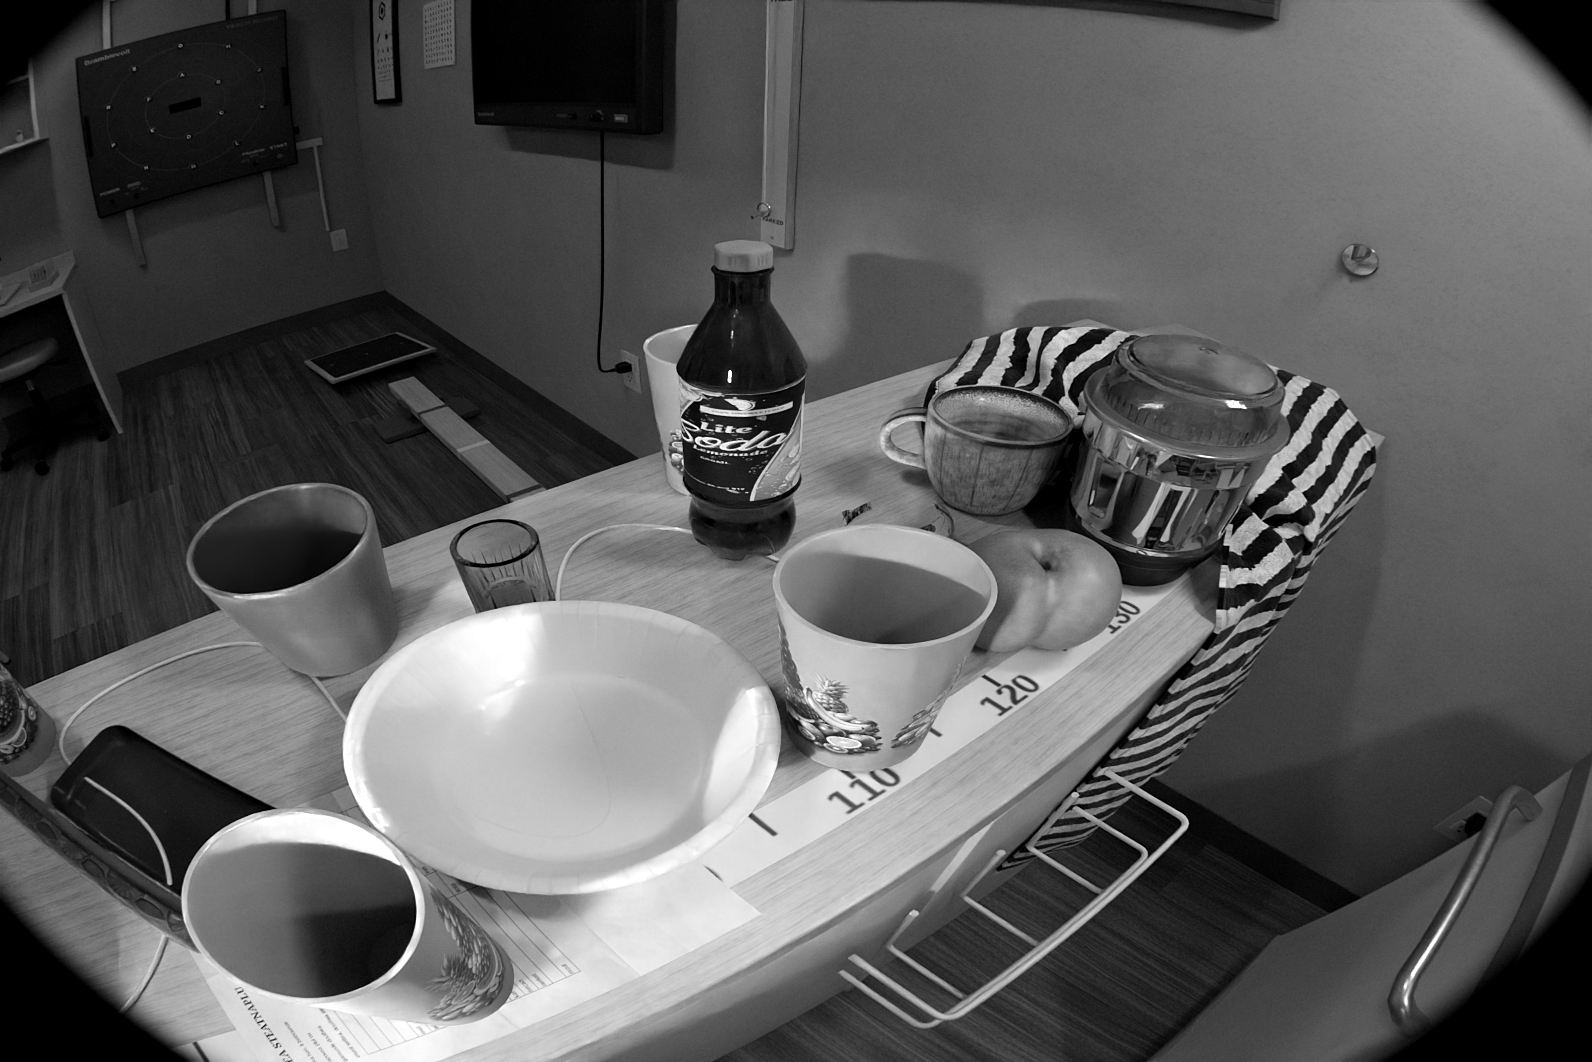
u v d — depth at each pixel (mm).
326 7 2152
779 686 404
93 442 2234
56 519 1819
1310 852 960
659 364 475
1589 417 486
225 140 2240
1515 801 451
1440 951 391
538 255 1908
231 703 361
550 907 280
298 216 2747
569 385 2128
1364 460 618
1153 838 1153
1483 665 666
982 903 1062
